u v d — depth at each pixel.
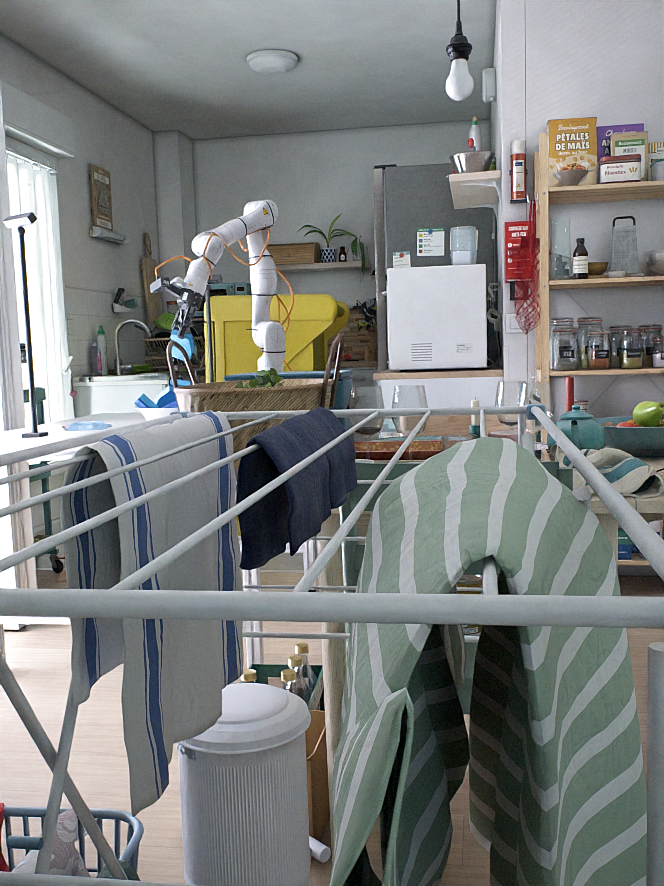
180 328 2.774
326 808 1.889
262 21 4.420
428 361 3.893
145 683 0.946
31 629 3.318
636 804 0.514
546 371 3.419
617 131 3.522
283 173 6.776
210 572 1.148
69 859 1.386
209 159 6.854
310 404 1.767
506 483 0.521
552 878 0.416
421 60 5.105
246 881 1.444
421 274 3.854
